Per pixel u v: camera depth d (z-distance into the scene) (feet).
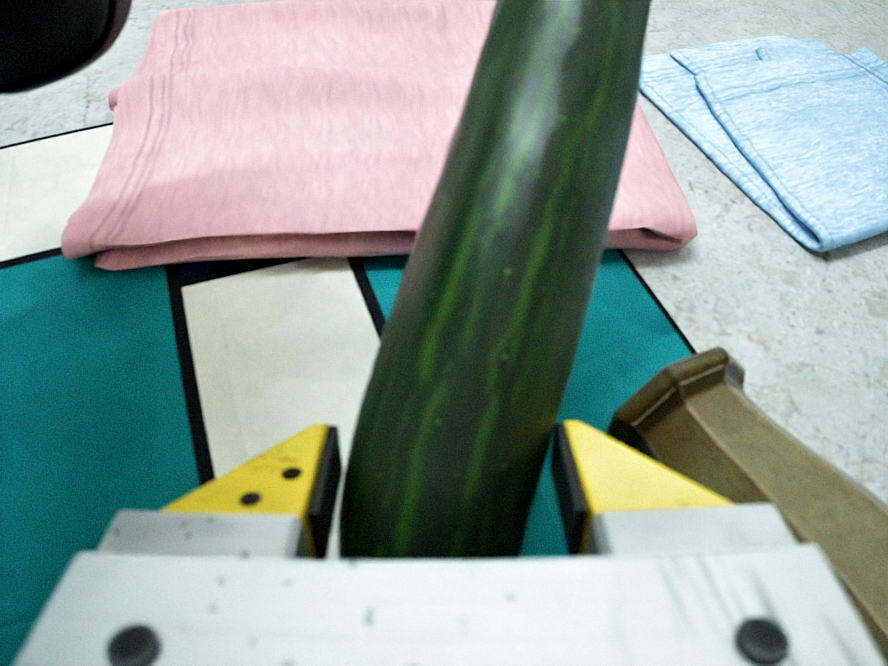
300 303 0.697
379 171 0.791
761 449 0.458
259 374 0.637
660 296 0.746
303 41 0.990
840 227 0.801
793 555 0.251
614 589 0.241
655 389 0.501
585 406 0.642
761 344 0.712
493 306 0.355
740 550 0.256
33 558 0.502
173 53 0.968
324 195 0.754
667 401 0.503
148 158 0.805
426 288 0.374
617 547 0.298
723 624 0.224
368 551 0.356
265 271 0.722
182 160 0.797
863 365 0.705
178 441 0.584
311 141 0.820
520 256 0.361
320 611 0.234
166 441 0.582
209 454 0.578
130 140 0.831
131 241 0.678
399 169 0.796
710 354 0.509
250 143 0.816
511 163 0.372
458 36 1.028
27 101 0.909
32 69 0.414
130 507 0.540
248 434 0.595
